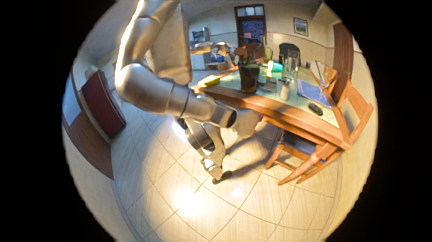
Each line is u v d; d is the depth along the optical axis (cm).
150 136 130.1
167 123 148.6
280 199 56.4
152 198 63.6
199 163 95.0
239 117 23.2
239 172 83.9
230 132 121.8
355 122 32.0
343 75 54.4
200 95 17.3
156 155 104.3
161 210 55.5
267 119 39.5
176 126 140.7
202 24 272.4
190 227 46.2
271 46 214.8
